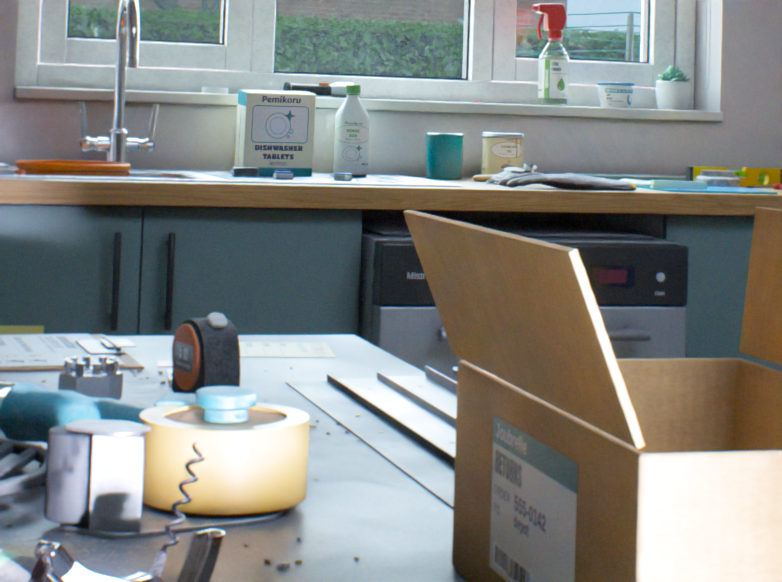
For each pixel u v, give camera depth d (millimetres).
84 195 2912
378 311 2978
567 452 752
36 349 1644
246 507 993
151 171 3400
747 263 3304
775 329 929
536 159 3806
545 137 3815
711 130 3932
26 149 3491
